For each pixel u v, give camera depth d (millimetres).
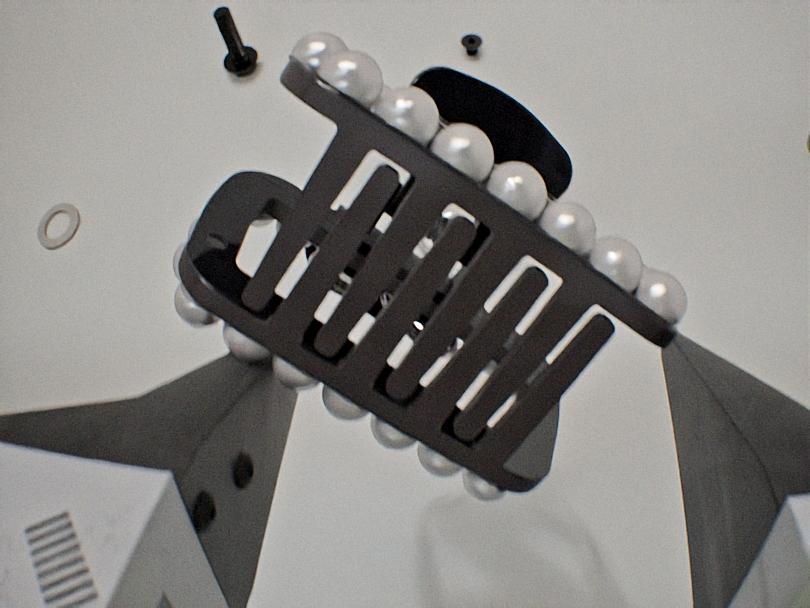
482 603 286
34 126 432
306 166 391
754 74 398
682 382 111
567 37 419
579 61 409
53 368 351
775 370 317
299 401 333
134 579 62
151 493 70
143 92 431
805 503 63
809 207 354
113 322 360
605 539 292
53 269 378
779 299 332
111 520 66
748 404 90
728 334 327
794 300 331
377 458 318
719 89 393
